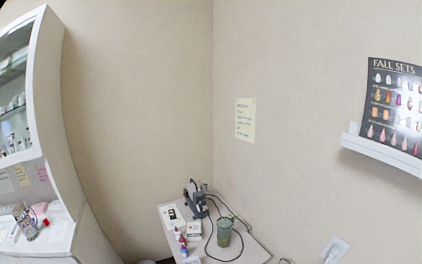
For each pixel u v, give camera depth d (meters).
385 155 0.178
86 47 0.439
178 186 0.962
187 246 0.624
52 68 0.327
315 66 0.331
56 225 0.400
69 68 0.430
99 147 0.646
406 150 0.144
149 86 0.687
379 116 0.195
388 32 0.117
